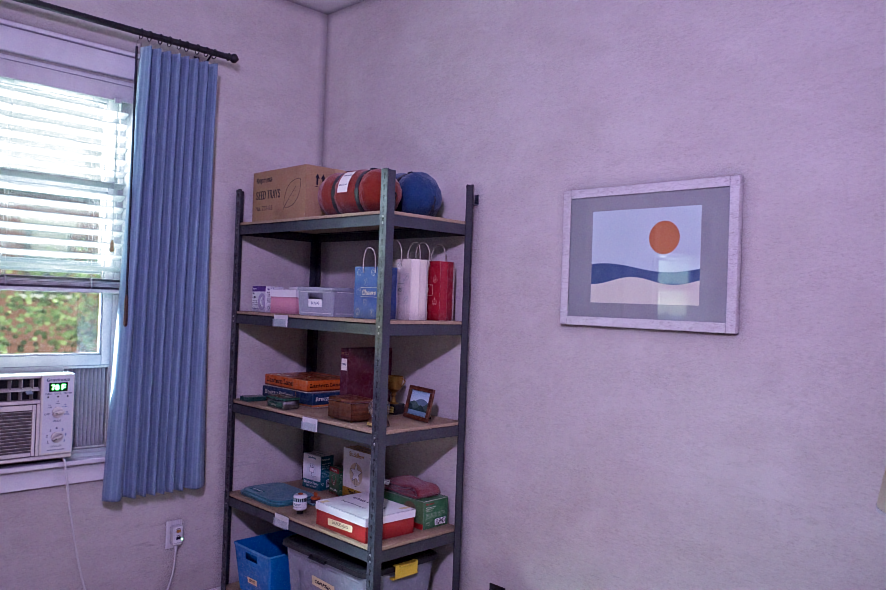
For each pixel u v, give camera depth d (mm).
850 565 2015
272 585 3124
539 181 2776
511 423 2829
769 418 2175
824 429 2072
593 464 2576
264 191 3283
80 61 2883
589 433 2592
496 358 2890
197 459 3143
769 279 2188
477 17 3018
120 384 2914
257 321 3187
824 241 2088
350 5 3580
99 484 2980
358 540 2710
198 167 3091
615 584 2502
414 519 2897
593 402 2585
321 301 2922
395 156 3330
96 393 3066
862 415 2008
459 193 3054
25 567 2797
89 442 3043
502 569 2835
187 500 3240
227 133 3344
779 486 2149
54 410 2808
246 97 3407
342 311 2911
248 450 3444
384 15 3414
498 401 2876
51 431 2809
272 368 3526
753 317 2217
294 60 3582
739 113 2266
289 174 3150
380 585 2645
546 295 2737
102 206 2989
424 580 2909
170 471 3074
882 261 1987
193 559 3264
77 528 2924
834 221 2072
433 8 3195
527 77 2832
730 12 2296
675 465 2370
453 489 3022
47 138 2856
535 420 2752
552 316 2715
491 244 2927
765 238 2200
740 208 2237
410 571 2815
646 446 2441
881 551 1966
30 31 2761
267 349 3505
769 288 2187
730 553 2240
